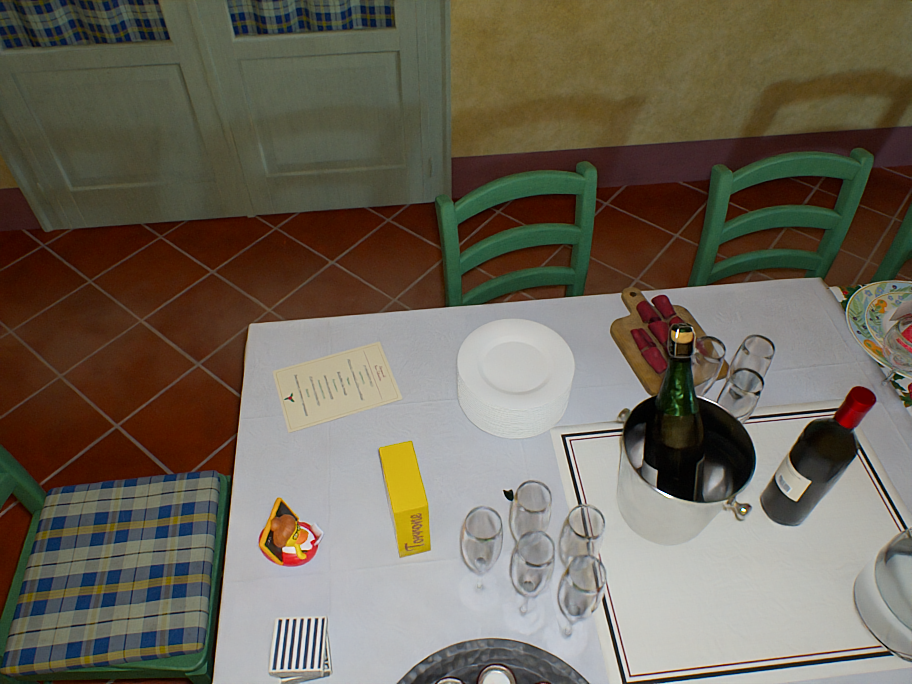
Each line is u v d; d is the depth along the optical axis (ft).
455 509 3.809
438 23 7.625
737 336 4.587
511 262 8.664
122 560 4.558
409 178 9.035
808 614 3.438
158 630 4.270
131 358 7.719
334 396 4.289
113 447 6.991
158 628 4.277
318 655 3.103
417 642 3.365
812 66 8.562
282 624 3.190
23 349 7.809
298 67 7.797
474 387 3.915
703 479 3.773
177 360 7.698
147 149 8.342
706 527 3.733
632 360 4.396
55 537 4.657
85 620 4.309
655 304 4.655
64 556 4.575
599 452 4.028
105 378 7.544
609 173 9.441
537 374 4.016
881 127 9.355
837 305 4.749
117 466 6.852
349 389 4.323
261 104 8.077
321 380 4.369
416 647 3.351
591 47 8.073
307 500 3.848
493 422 3.959
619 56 8.193
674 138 9.132
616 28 7.935
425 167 8.935
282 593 3.520
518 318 4.698
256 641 3.372
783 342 4.552
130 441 7.035
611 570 3.584
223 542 4.988
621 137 9.033
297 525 3.472
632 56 8.210
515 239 5.348
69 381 7.522
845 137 9.415
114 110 7.934
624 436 3.411
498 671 3.255
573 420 4.174
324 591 3.525
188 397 7.378
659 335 4.464
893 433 4.098
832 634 3.377
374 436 4.110
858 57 8.538
